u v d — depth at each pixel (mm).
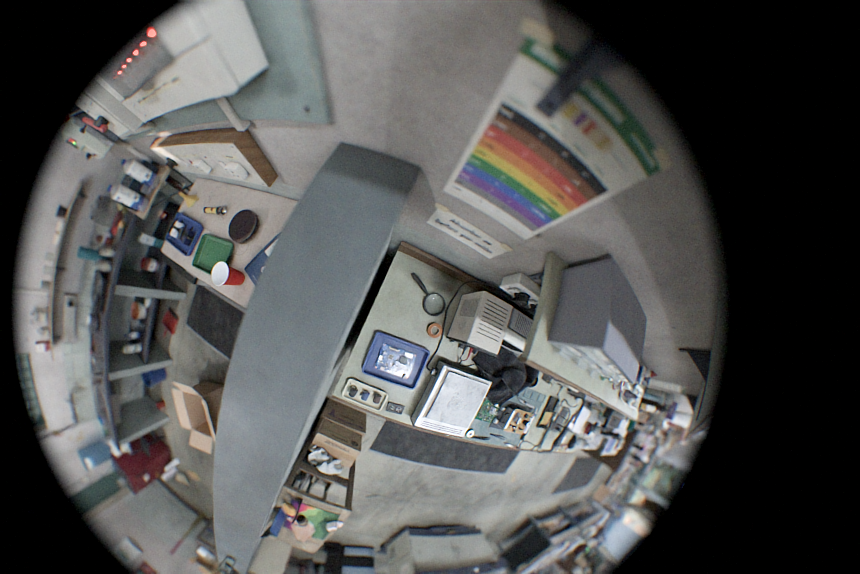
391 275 650
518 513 1308
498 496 1332
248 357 251
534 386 596
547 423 617
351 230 259
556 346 254
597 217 137
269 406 249
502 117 118
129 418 851
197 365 1374
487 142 162
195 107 161
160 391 1351
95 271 497
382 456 1360
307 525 587
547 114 79
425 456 1359
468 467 1354
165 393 1352
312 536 596
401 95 147
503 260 408
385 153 266
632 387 249
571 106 55
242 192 599
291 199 598
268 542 915
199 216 595
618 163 60
